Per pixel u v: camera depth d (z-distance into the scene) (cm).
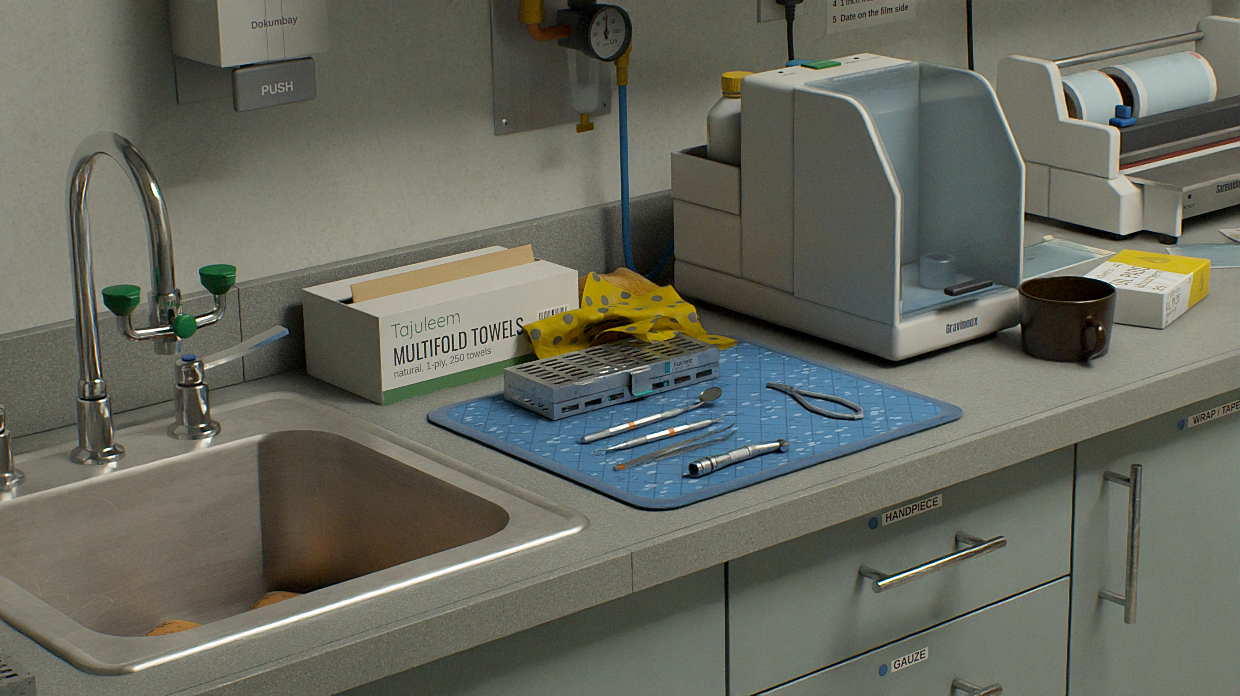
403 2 262.2
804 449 234.0
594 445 236.2
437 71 266.8
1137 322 270.1
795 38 298.6
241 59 239.8
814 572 231.3
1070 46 330.1
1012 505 247.3
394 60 263.1
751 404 246.6
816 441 236.1
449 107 268.8
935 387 252.0
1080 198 305.8
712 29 290.0
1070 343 258.0
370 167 264.1
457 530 228.0
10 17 234.7
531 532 216.2
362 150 262.9
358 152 262.7
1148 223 303.6
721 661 226.0
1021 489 247.6
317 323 256.5
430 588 205.3
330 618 199.9
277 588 245.9
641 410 245.5
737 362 259.5
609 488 225.0
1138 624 264.7
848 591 234.8
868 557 235.5
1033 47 325.6
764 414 243.7
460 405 247.9
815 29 300.4
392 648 198.0
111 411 235.4
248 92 241.3
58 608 231.2
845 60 273.1
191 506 238.2
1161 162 309.4
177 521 237.5
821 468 230.4
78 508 230.6
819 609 232.8
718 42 291.1
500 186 275.5
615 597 212.1
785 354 261.6
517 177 276.7
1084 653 259.8
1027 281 263.9
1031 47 325.3
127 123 244.9
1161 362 258.3
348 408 249.2
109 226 246.0
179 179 249.9
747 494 224.4
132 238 247.9
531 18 266.3
